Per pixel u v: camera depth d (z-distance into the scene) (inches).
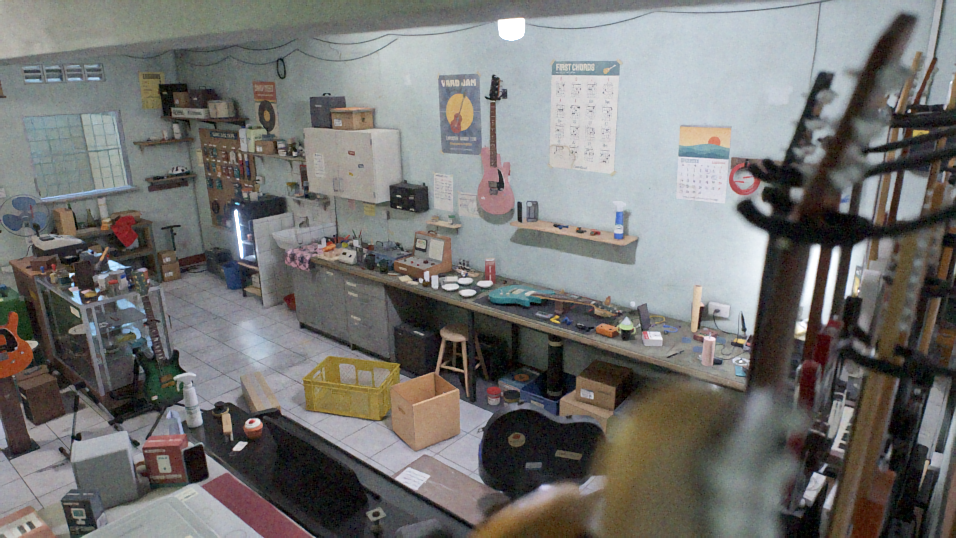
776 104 129.12
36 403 170.40
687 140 143.24
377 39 201.01
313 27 37.62
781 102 128.40
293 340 224.14
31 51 67.20
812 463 59.04
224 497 84.10
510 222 183.48
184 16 43.85
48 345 196.61
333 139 208.67
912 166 32.49
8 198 251.34
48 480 147.69
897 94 93.85
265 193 268.13
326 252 219.33
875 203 100.99
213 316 247.64
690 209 146.83
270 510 81.47
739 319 145.50
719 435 7.11
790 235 18.92
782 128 129.49
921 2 109.31
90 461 79.70
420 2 29.33
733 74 133.21
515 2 26.05
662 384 163.25
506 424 104.27
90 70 267.70
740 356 135.30
